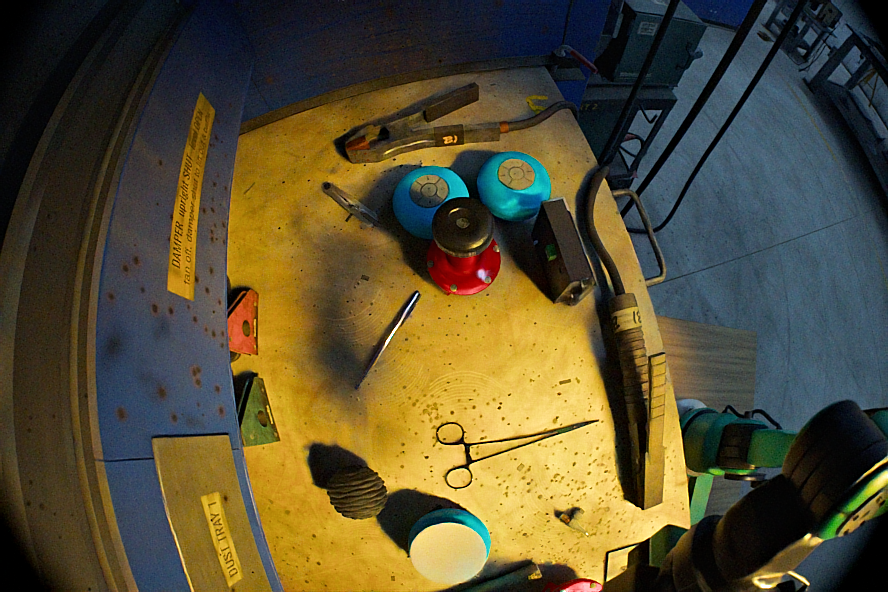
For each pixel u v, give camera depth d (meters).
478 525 0.313
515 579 0.303
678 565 0.090
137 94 0.185
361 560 0.335
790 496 0.068
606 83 0.848
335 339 0.419
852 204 1.379
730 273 1.317
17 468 0.058
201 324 0.242
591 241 0.421
